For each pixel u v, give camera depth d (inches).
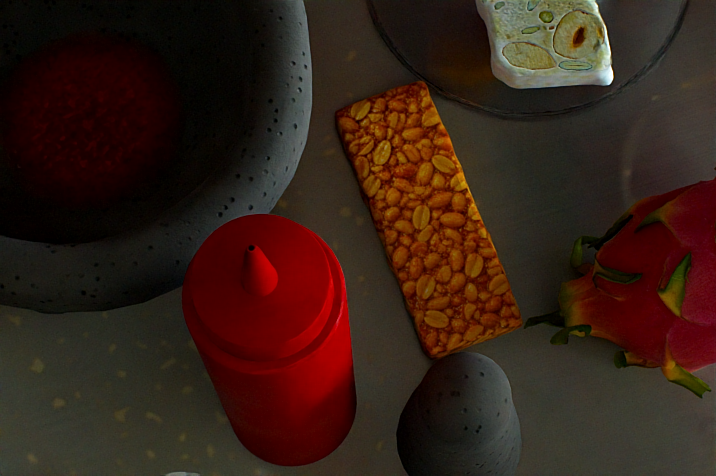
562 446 28.28
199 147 27.14
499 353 28.77
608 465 28.17
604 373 28.63
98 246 24.33
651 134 29.91
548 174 29.72
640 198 29.56
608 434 28.32
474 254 28.70
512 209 29.54
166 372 28.79
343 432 27.76
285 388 23.08
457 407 24.17
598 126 29.97
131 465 28.32
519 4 27.26
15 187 27.26
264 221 22.22
